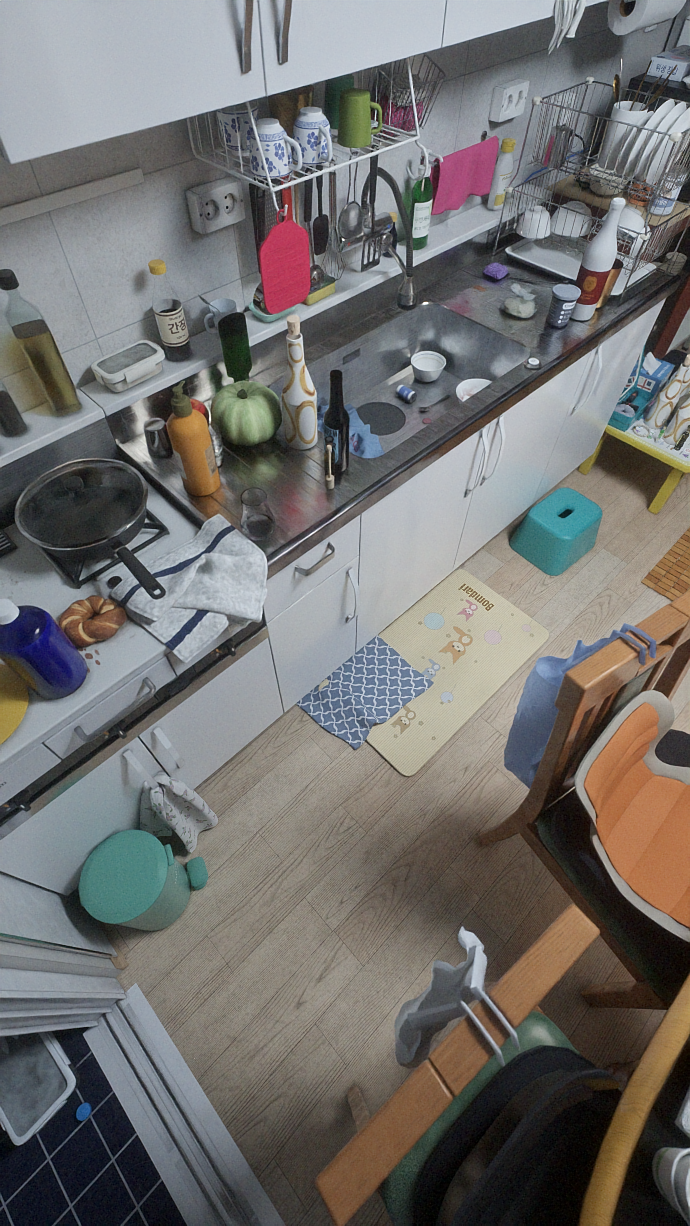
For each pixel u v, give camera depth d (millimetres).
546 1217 838
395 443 1610
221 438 1328
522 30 1543
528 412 1592
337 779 1715
